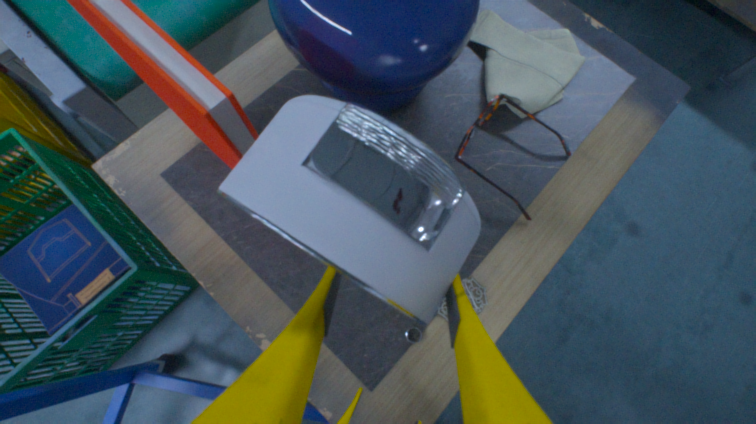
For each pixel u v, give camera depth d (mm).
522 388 84
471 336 101
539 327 1190
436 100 551
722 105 1503
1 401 574
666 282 1261
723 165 1417
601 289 1240
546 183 519
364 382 428
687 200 1362
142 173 490
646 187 1368
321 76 418
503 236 493
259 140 117
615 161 538
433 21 371
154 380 896
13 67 687
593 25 615
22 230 1188
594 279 1249
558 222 504
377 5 355
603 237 1298
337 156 98
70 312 954
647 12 1635
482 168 521
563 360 1163
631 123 560
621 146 546
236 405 75
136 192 482
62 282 974
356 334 443
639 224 1321
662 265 1279
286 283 457
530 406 79
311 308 108
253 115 525
